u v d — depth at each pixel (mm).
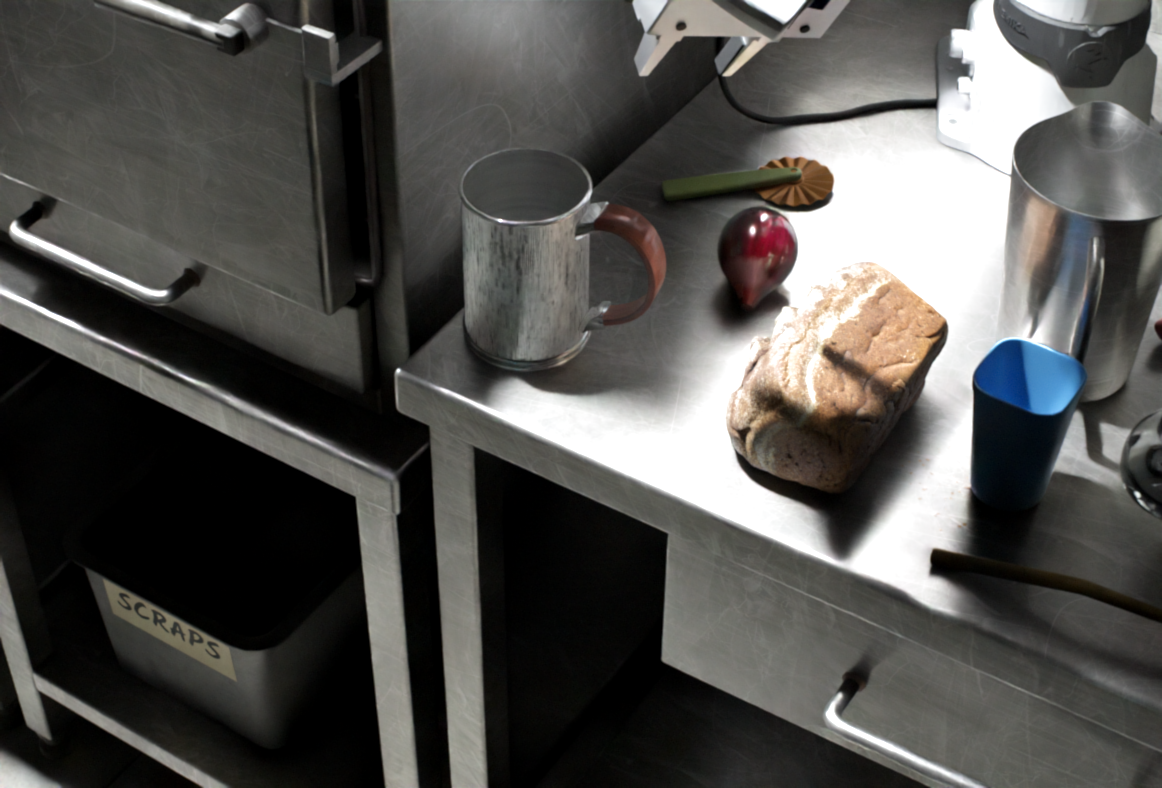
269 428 1522
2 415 2002
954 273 1483
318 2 1257
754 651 1384
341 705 2054
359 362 1468
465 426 1387
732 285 1443
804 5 1016
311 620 1934
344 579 1927
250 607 2146
